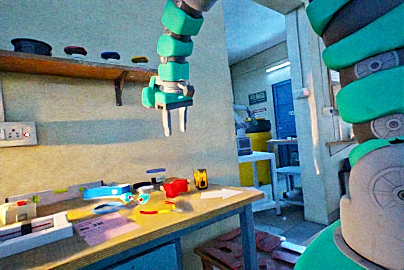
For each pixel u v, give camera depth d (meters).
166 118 0.650
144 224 0.515
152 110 1.148
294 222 2.305
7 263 0.402
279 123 5.425
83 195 0.888
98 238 0.460
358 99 0.270
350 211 0.274
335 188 2.306
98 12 1.022
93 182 0.913
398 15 0.243
